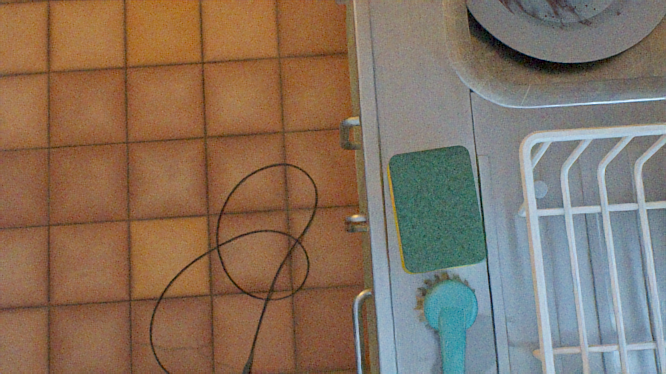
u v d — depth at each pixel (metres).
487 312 0.615
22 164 1.549
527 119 0.642
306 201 1.534
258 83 1.577
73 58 1.587
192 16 1.603
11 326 1.493
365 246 1.241
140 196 1.537
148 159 1.550
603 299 0.614
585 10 0.828
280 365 1.478
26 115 1.566
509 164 0.636
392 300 0.613
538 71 0.821
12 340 1.488
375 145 0.633
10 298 1.502
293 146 1.554
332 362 1.479
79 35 1.596
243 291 1.499
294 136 1.557
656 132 0.541
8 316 1.496
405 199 0.598
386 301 0.610
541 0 0.830
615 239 0.624
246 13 1.603
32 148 1.554
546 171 0.634
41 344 1.487
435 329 0.584
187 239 1.521
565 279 0.619
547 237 0.623
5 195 1.538
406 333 0.612
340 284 1.505
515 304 0.616
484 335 0.611
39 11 1.606
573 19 0.826
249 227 1.525
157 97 1.572
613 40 0.806
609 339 0.608
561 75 0.820
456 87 0.647
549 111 0.643
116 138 1.558
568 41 0.808
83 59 1.587
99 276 1.509
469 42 0.653
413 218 0.596
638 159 0.607
